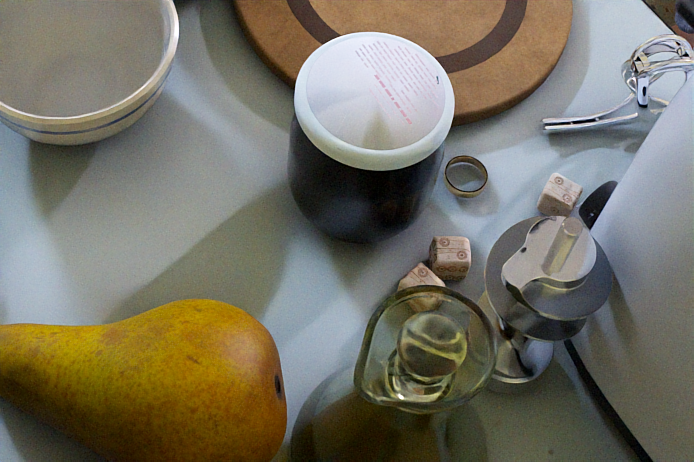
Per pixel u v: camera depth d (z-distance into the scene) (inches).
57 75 21.57
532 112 21.97
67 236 20.34
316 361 19.43
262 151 21.30
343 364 19.42
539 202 20.66
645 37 23.03
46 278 19.95
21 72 21.35
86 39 21.83
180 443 16.14
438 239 19.84
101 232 20.41
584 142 21.70
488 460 18.72
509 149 21.55
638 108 20.68
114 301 19.80
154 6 20.92
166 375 16.22
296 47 21.96
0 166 20.97
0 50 21.09
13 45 21.33
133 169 21.03
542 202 20.57
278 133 21.50
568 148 21.62
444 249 19.75
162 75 19.69
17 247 20.21
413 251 20.46
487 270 17.09
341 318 19.81
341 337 19.65
